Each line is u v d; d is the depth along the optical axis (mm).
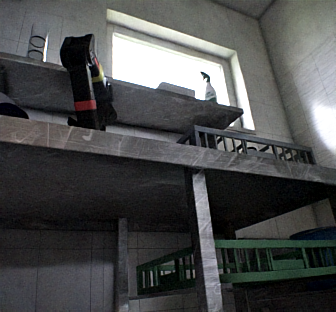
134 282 1276
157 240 1398
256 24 2648
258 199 1176
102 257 1261
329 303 1082
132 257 1316
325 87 1977
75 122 1092
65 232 1239
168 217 1325
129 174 850
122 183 909
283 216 1812
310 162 1109
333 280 1280
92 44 904
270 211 1320
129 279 1272
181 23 2180
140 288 1082
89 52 862
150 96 1384
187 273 1396
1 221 1130
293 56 2271
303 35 2204
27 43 1535
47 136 606
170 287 886
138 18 1998
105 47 1754
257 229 1684
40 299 1100
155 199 1078
